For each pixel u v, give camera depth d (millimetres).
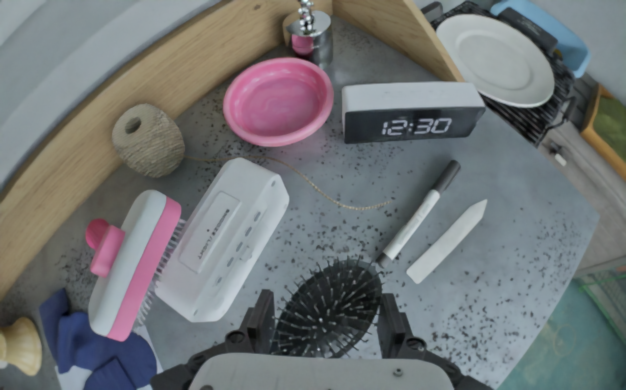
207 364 100
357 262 184
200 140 333
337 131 320
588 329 869
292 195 297
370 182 295
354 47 369
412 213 271
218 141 330
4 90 178
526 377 852
